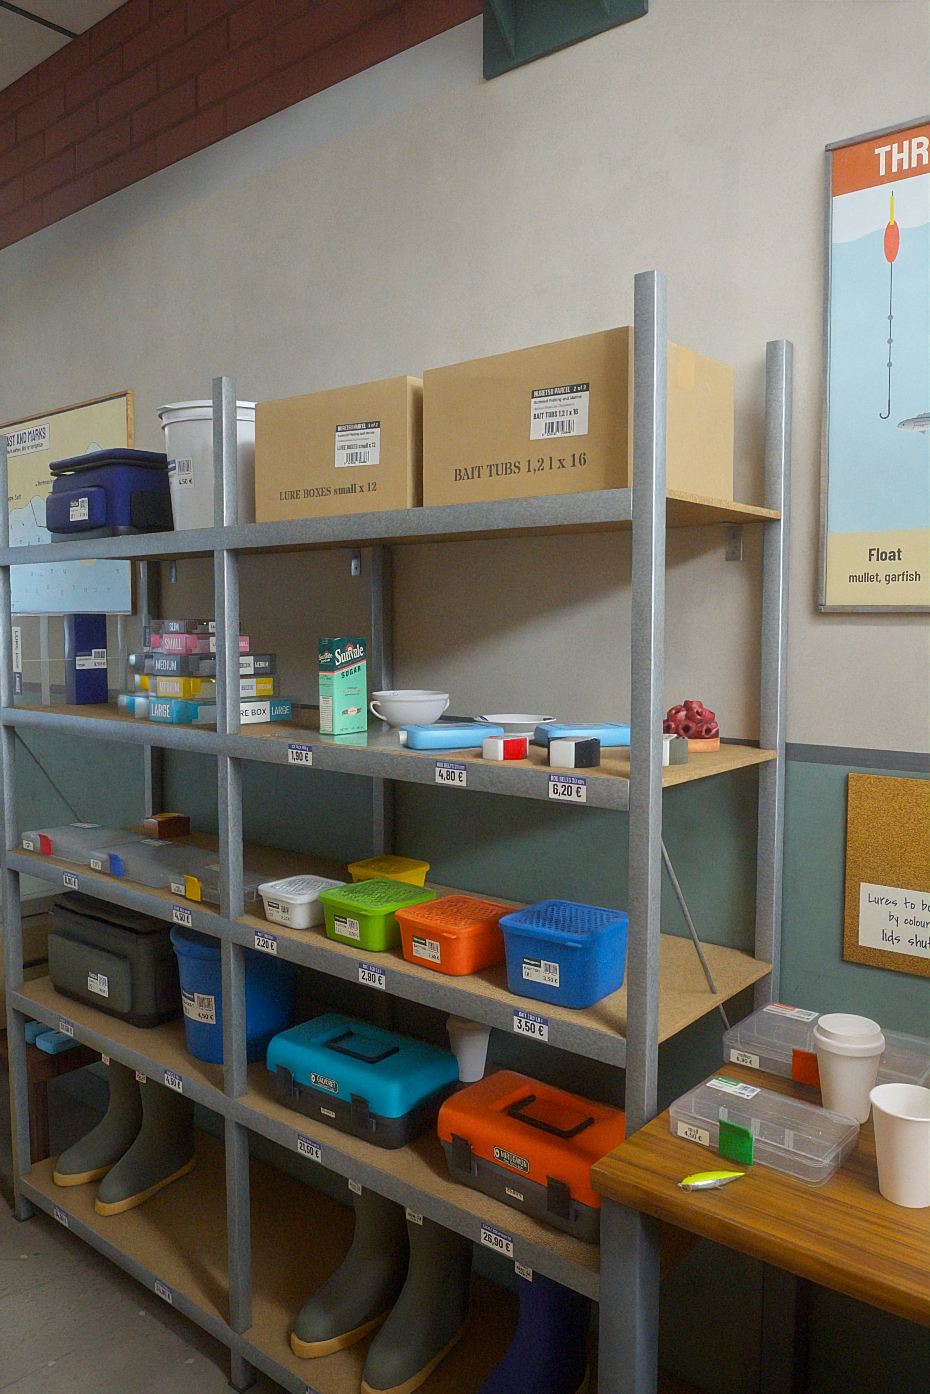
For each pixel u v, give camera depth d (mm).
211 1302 2052
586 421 1400
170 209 2651
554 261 1898
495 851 2061
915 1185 1124
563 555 1920
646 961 1333
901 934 1549
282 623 2445
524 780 1444
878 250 1517
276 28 2356
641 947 1336
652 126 1754
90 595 2974
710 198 1693
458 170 2032
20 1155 2518
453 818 2129
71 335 2990
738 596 1700
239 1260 1948
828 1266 1038
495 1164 1568
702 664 1748
